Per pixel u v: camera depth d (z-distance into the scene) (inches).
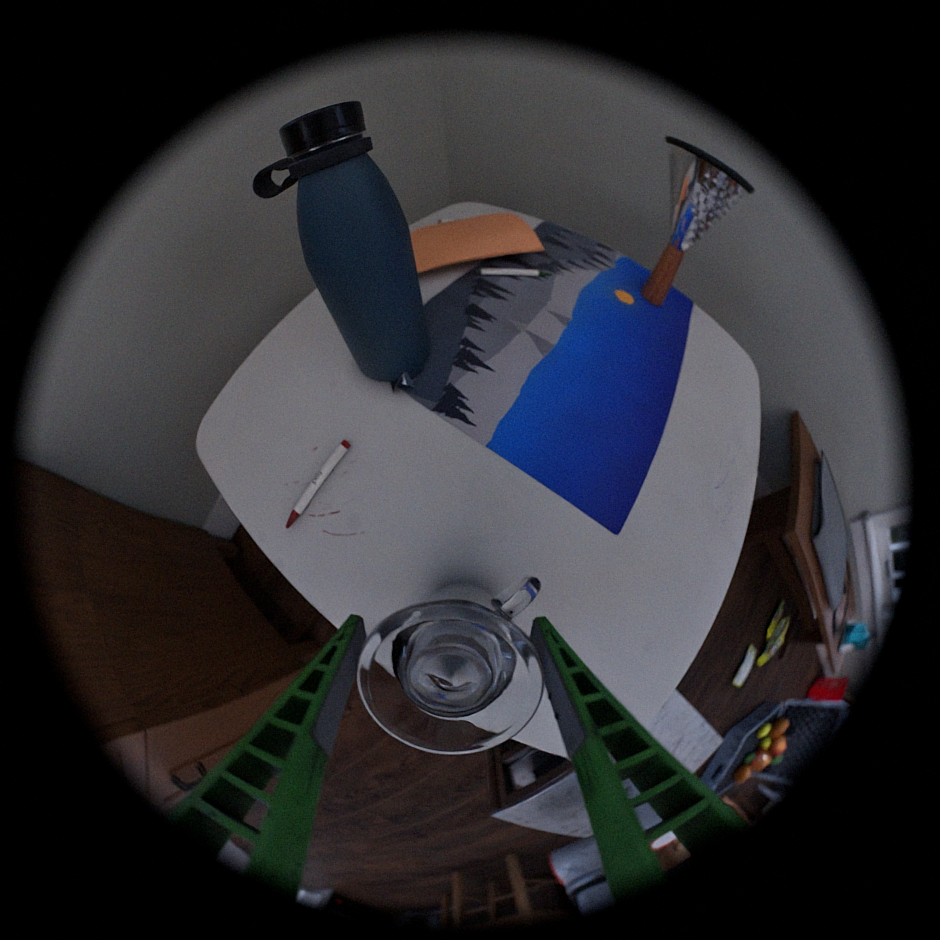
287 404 10.57
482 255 11.39
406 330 8.23
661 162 5.77
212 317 13.60
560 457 9.58
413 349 9.22
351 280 5.66
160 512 17.07
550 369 10.37
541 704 7.53
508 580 8.70
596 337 10.79
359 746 22.30
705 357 10.80
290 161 2.36
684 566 8.43
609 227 16.58
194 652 10.33
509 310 11.25
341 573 8.87
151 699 3.51
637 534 8.85
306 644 24.12
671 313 11.51
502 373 10.42
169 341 10.95
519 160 13.85
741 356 11.01
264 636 19.23
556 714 2.53
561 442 9.71
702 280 14.16
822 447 10.62
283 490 9.64
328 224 4.02
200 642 11.69
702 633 7.63
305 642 24.33
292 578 8.83
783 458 18.08
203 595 16.11
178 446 16.93
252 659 15.33
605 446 9.63
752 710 16.42
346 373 10.77
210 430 10.56
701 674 22.24
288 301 19.35
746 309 12.16
